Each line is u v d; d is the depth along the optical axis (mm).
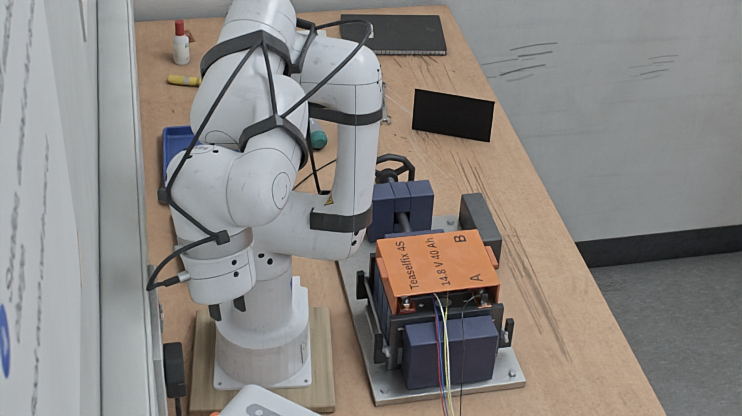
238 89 1163
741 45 2727
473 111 1992
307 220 1359
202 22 2323
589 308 1680
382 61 2236
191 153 1129
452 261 1536
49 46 813
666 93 2762
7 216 520
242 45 1198
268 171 1110
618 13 2592
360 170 1330
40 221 657
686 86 2763
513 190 1910
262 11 1228
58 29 915
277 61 1218
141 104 2061
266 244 1375
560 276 1736
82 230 994
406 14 2402
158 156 1932
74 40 1100
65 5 1017
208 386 1493
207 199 1112
